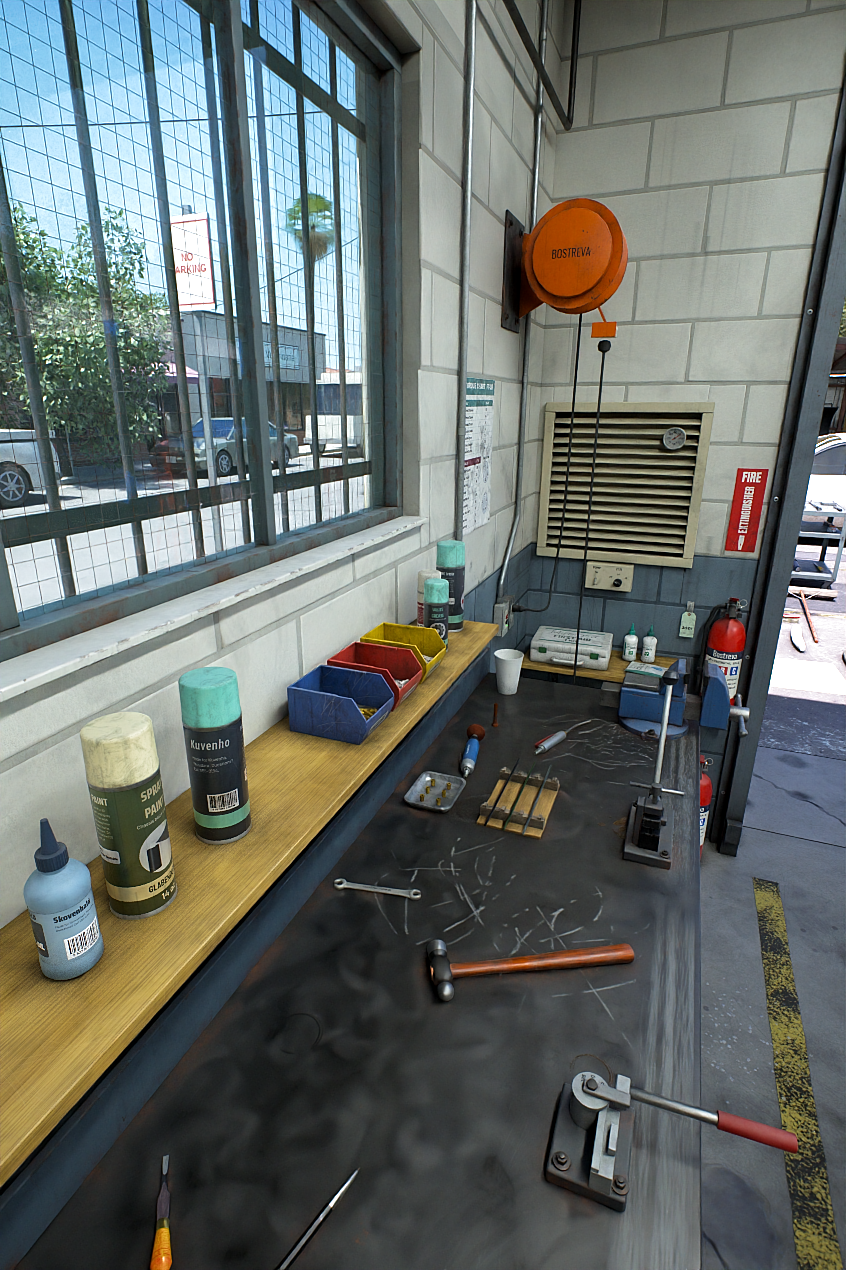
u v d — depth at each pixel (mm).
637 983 1031
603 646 2530
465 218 1534
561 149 2275
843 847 2780
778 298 2172
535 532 2714
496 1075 889
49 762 678
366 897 1211
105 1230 721
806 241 2099
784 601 2355
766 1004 2044
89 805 734
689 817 1450
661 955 1084
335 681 1102
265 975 1044
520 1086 874
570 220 1798
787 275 2144
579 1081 819
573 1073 892
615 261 1811
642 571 2600
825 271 2050
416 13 1214
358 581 1288
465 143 1489
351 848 1345
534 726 1861
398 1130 821
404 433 1498
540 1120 833
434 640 1290
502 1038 941
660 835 1353
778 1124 1702
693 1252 703
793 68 1987
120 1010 558
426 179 1341
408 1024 962
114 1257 698
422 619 1428
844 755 3510
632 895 1217
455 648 1396
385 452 1492
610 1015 977
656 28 2080
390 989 1020
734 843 2655
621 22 2108
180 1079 882
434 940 1072
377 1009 986
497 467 2107
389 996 1008
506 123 1762
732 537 2437
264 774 916
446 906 1189
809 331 2145
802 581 7031
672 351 2332
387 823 1426
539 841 1368
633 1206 743
